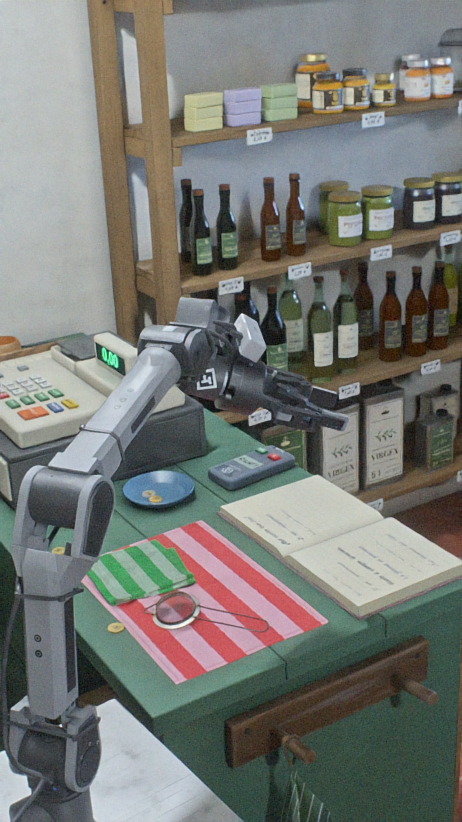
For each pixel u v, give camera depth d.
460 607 1.725
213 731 1.522
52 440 1.969
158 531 1.874
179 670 1.508
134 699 1.462
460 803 2.500
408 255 3.430
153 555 1.789
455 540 3.592
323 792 1.692
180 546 1.821
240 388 1.380
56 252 2.794
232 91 2.627
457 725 1.822
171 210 2.575
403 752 1.767
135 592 1.686
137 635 1.590
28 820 1.160
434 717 1.781
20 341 2.820
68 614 1.120
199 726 1.505
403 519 3.737
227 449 2.167
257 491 1.995
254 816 1.625
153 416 2.060
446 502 3.836
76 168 2.749
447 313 3.218
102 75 2.641
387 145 3.248
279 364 2.937
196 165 2.930
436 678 1.751
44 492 1.116
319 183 3.064
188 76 2.833
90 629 1.611
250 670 1.503
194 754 1.517
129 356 2.016
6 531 1.898
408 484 3.329
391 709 1.715
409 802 1.820
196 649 1.552
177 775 1.315
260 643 1.558
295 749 1.493
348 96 2.805
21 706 1.164
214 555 1.789
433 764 1.821
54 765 1.145
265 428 3.020
